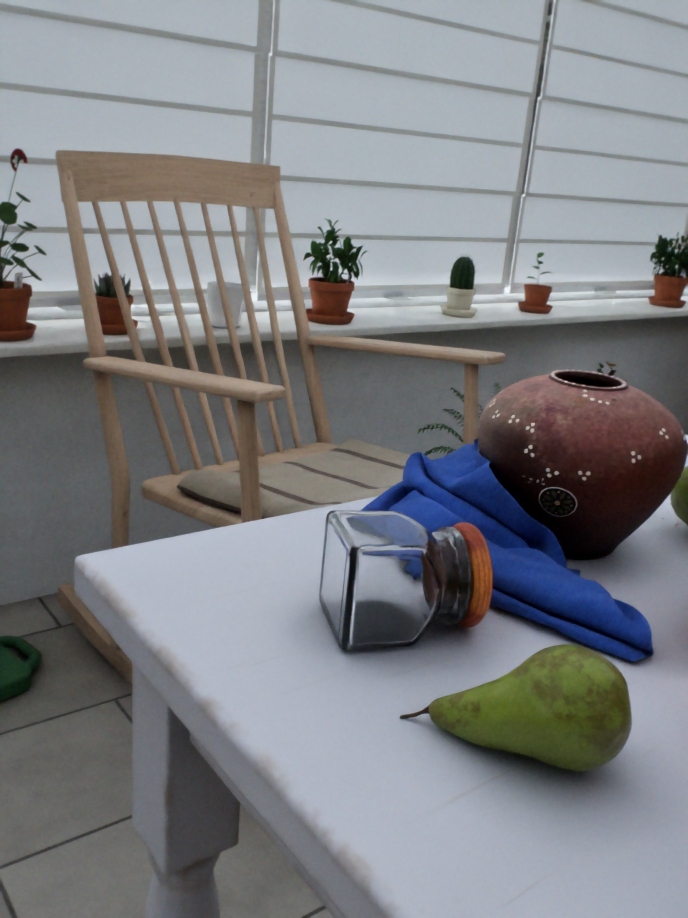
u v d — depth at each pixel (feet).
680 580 2.038
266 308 7.365
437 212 8.062
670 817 1.265
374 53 7.074
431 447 8.398
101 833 4.275
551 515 1.992
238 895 3.984
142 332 6.128
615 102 8.926
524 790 1.295
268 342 6.919
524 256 8.926
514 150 8.349
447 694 1.517
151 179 5.631
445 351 5.389
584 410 1.942
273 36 6.514
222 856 4.197
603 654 1.688
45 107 5.762
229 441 6.994
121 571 1.856
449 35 7.454
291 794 1.253
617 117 9.056
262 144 6.871
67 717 5.111
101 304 5.927
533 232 8.894
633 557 2.142
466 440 5.443
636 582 2.008
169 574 1.860
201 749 1.843
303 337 6.321
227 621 1.693
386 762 1.331
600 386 2.219
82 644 5.865
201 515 4.771
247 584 1.845
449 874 1.129
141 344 5.963
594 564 2.084
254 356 6.882
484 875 1.132
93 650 5.806
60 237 6.111
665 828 1.242
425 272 8.204
